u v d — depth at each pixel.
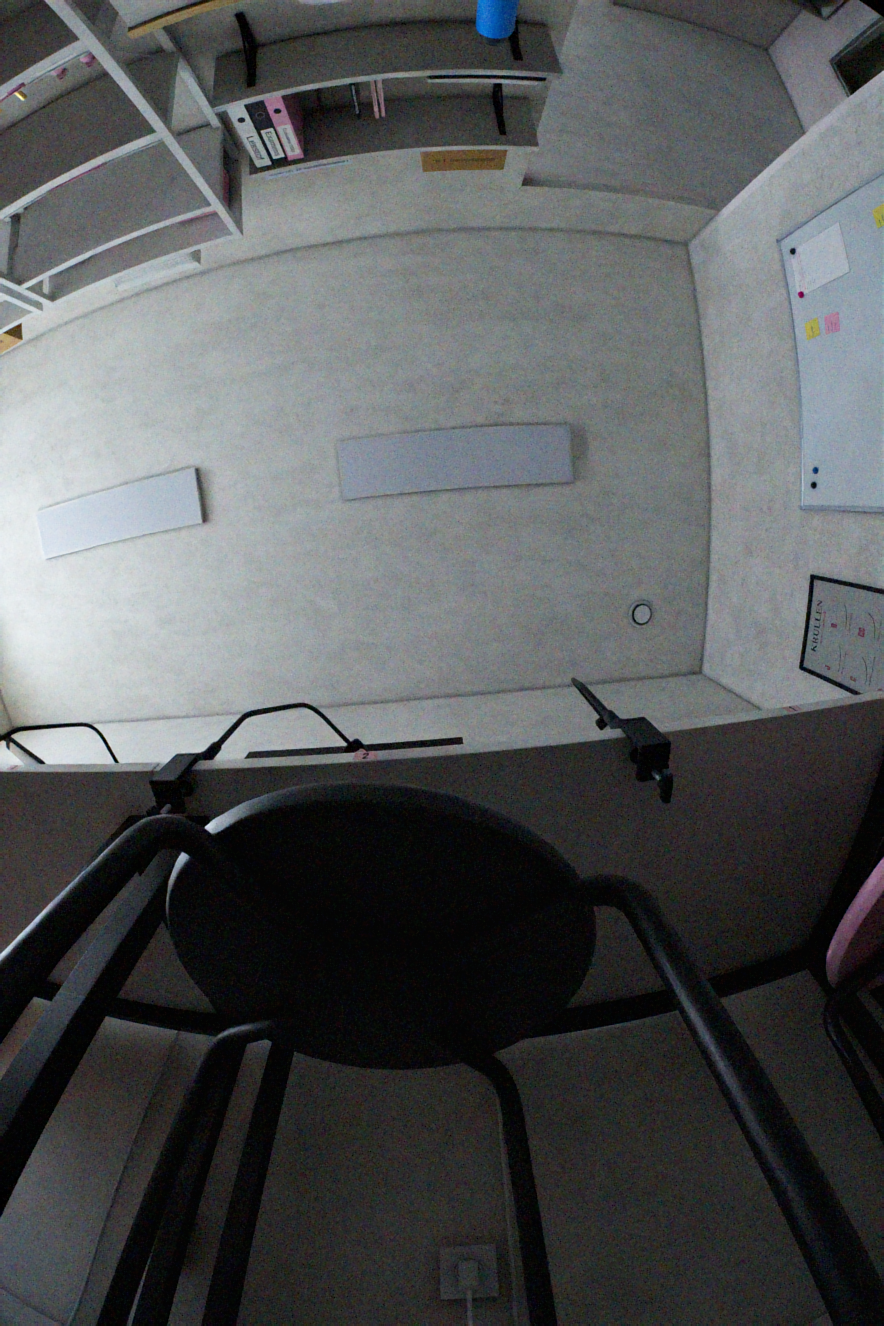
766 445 1.616
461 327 1.902
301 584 2.322
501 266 1.788
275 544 2.254
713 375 1.860
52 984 0.725
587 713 2.129
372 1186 0.477
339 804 0.221
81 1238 0.301
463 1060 0.276
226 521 2.212
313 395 2.013
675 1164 0.437
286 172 1.004
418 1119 0.589
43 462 2.064
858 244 0.768
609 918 0.615
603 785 0.536
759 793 0.545
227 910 0.249
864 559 1.203
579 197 1.429
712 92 1.231
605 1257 0.326
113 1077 0.618
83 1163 0.434
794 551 1.576
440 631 2.401
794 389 1.353
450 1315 0.275
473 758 0.523
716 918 0.626
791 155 0.808
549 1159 0.496
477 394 2.013
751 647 1.965
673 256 1.712
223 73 0.598
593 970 0.658
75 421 2.000
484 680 2.488
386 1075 0.675
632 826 0.557
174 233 1.120
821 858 0.594
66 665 2.472
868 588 1.191
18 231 0.981
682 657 2.437
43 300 1.128
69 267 1.123
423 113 0.898
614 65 1.240
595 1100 0.580
